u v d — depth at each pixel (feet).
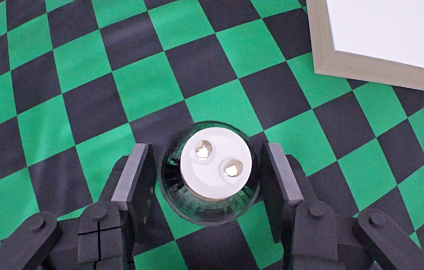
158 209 0.387
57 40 0.444
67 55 0.438
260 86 0.448
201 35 0.465
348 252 0.222
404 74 0.422
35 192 0.375
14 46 0.436
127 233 0.250
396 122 0.454
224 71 0.450
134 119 0.418
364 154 0.432
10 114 0.403
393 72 0.421
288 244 0.254
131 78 0.435
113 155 0.401
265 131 0.429
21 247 0.184
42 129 0.401
